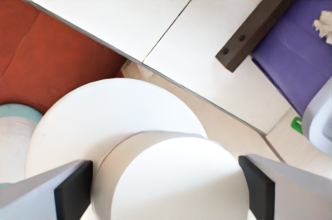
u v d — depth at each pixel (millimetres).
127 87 129
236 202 83
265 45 690
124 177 75
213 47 732
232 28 722
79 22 624
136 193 75
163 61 716
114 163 82
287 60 624
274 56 656
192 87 769
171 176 78
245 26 708
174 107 131
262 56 690
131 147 82
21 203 55
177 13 671
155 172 77
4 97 1641
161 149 78
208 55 739
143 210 75
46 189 68
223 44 736
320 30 569
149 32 675
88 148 107
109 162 87
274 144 883
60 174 78
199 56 734
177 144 79
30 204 59
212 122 1094
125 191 74
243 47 690
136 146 79
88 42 1633
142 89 131
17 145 1428
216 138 1051
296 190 60
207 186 81
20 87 1642
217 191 81
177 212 78
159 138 80
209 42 724
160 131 92
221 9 692
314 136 531
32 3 579
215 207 81
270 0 683
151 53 699
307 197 54
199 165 80
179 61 727
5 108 1615
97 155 105
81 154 108
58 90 1712
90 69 1707
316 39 586
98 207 85
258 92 830
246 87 812
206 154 81
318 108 507
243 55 700
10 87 1625
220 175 82
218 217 81
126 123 112
